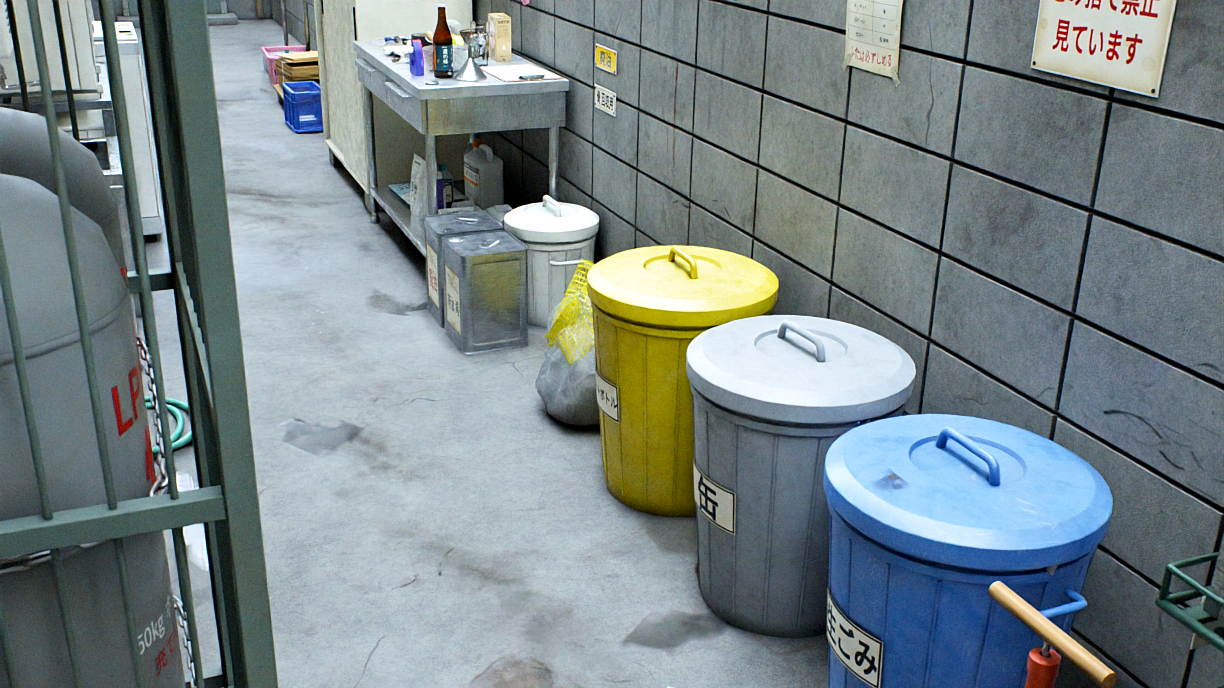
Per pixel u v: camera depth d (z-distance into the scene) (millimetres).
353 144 5735
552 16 4571
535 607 2729
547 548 2960
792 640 2632
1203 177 1927
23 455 1256
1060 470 2083
